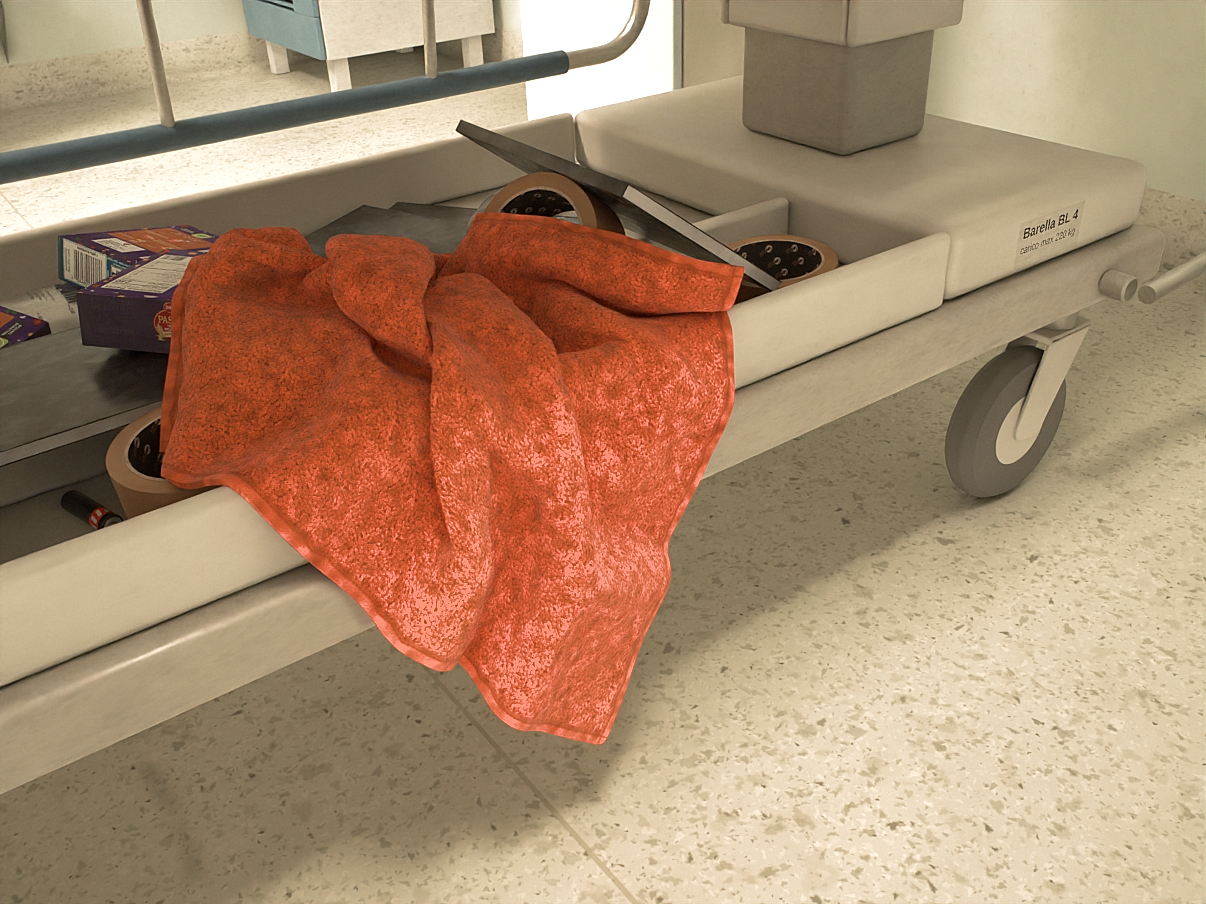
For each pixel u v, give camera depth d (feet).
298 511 1.981
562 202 2.629
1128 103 5.326
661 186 3.825
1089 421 4.157
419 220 3.522
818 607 3.288
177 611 1.967
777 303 2.583
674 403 2.376
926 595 3.317
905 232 3.018
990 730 2.843
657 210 2.392
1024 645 3.113
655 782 2.737
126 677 1.887
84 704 1.856
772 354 2.643
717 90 4.301
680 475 2.492
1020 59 5.707
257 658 2.027
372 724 2.946
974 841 2.552
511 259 2.473
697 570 3.465
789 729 2.872
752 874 2.498
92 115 8.870
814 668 3.065
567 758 2.816
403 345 2.164
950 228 2.928
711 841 2.579
